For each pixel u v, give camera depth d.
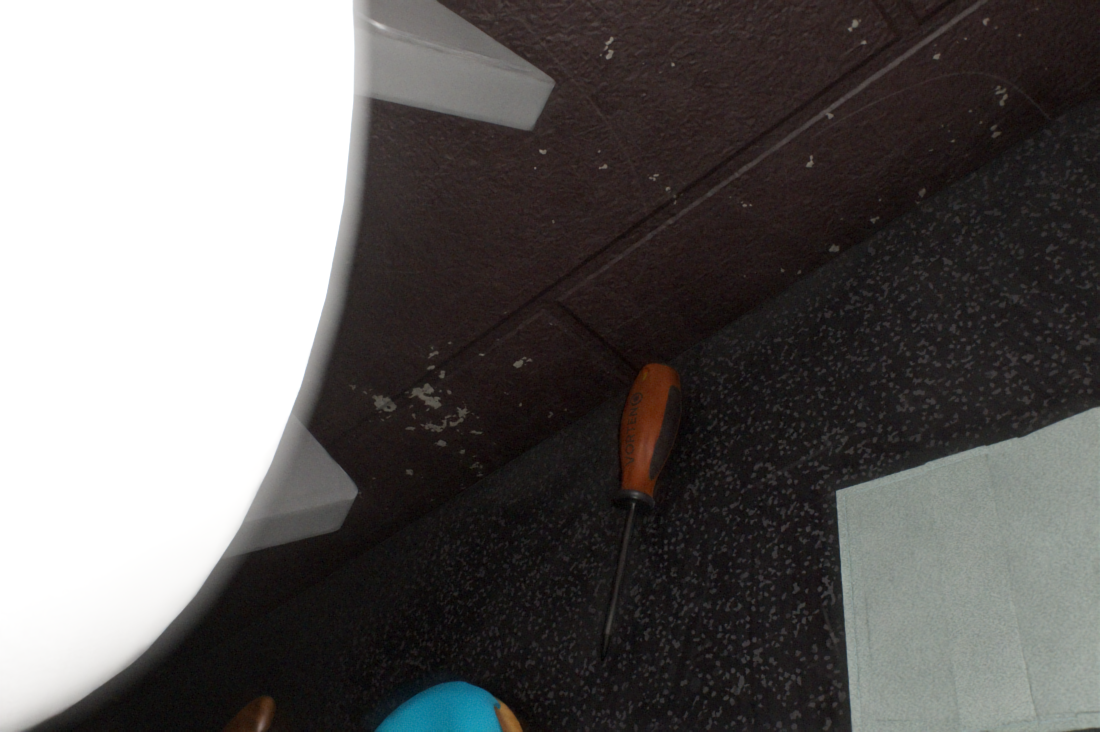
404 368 0.516
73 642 0.051
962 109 0.425
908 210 0.460
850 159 0.440
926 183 0.450
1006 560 0.314
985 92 0.420
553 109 0.418
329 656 0.557
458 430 0.549
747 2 0.390
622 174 0.441
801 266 0.480
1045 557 0.304
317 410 0.535
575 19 0.392
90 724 0.754
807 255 0.475
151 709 0.670
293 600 0.621
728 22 0.395
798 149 0.436
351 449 0.556
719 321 0.502
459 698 0.411
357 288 0.479
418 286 0.480
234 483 0.053
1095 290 0.352
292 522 0.086
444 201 0.447
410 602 0.533
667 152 0.434
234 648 0.638
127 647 0.057
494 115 0.072
